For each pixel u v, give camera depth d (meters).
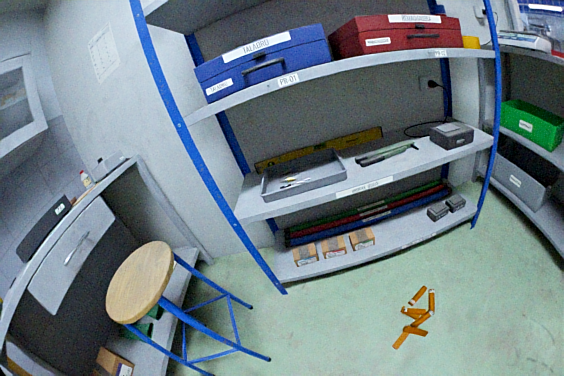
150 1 0.470
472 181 1.041
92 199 0.502
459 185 1.081
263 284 1.009
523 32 0.258
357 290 0.819
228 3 0.462
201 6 0.406
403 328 0.562
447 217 0.793
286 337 0.717
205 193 1.012
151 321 0.695
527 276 0.395
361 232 0.867
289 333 0.732
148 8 0.283
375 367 0.491
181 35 0.598
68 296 0.463
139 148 0.844
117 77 0.632
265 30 0.633
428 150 0.625
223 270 1.173
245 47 0.403
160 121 0.788
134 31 0.533
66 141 0.684
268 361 0.620
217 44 0.645
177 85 0.714
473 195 0.958
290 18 0.611
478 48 0.369
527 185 0.548
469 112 0.816
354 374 0.495
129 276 0.430
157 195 0.921
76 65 0.514
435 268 0.737
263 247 1.249
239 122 0.832
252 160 0.931
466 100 0.780
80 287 0.574
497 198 0.834
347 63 0.416
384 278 0.817
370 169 0.648
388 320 0.641
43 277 0.198
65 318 0.370
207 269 1.213
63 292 0.254
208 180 0.556
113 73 0.615
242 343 0.727
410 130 0.801
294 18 0.611
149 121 0.780
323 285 0.903
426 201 0.905
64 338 0.288
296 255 0.878
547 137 0.354
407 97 0.792
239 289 1.017
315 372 0.546
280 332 0.745
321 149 0.839
